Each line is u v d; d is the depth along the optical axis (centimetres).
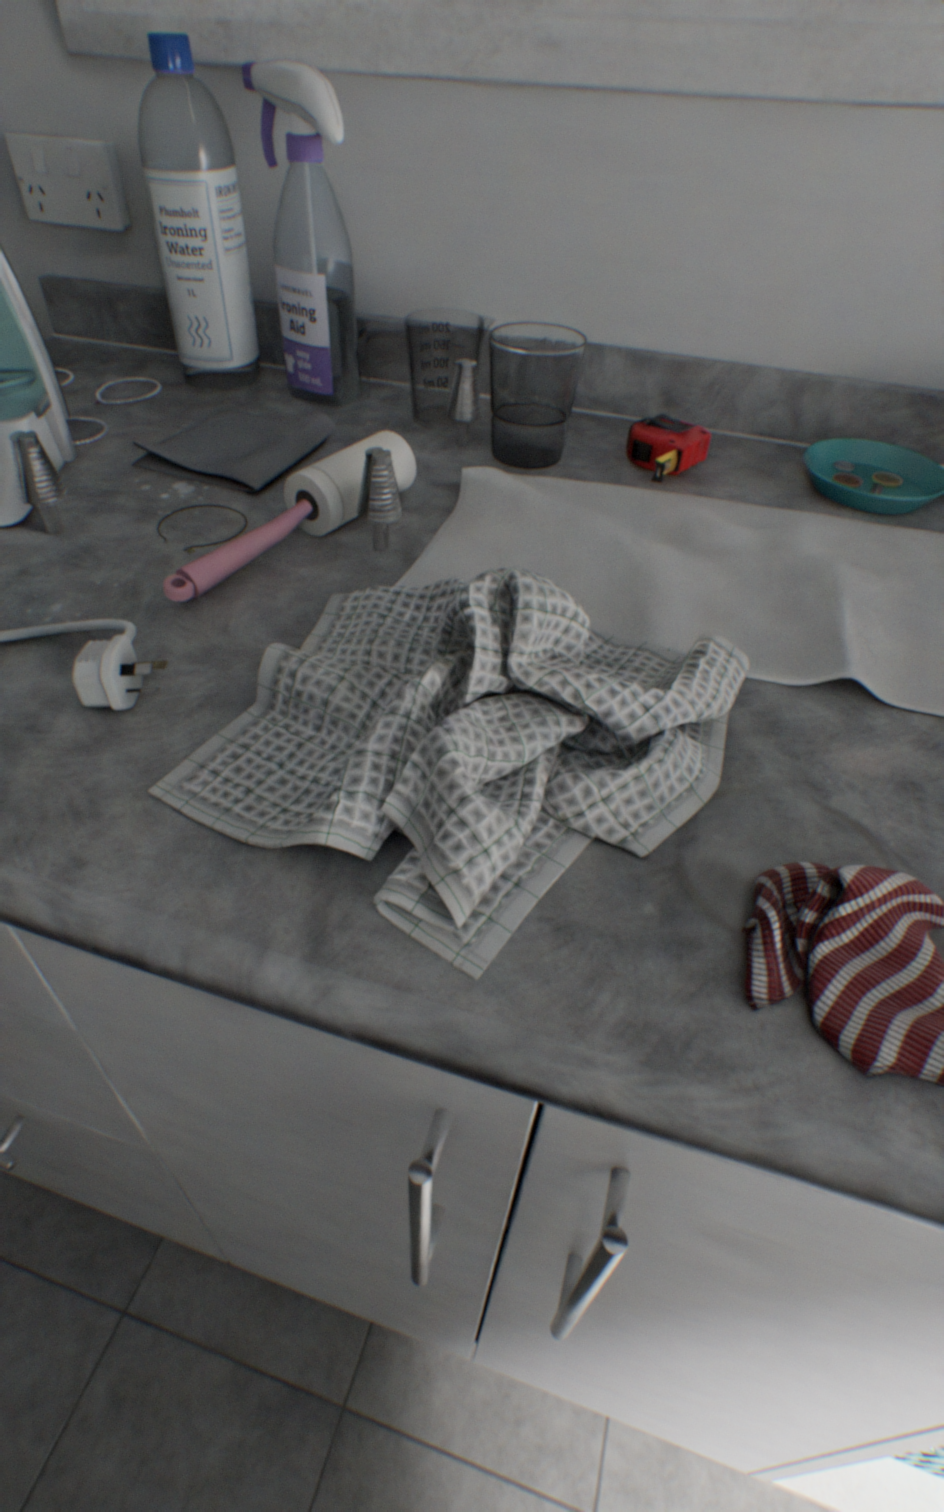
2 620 50.9
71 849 37.7
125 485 64.9
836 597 53.1
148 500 63.1
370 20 64.1
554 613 41.7
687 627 52.1
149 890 36.2
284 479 66.4
